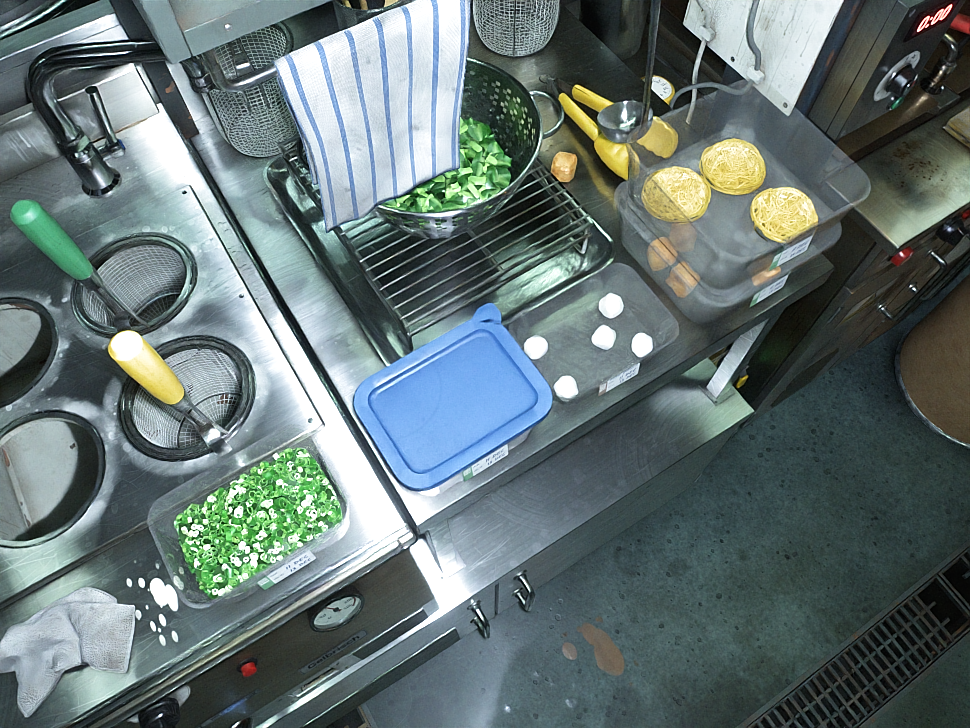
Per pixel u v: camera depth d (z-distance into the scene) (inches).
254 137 41.33
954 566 70.83
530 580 55.95
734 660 63.94
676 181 33.71
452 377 30.34
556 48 44.52
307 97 22.59
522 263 33.69
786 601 66.22
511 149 34.70
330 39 21.62
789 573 67.38
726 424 50.38
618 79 43.21
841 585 66.79
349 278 36.74
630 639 64.90
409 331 32.85
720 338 34.99
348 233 38.05
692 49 49.23
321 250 37.35
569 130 41.32
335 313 35.85
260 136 41.41
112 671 26.79
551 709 62.32
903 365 75.66
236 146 41.08
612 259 36.20
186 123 40.48
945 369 68.74
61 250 26.15
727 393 51.30
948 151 45.62
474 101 35.28
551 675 63.60
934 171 44.84
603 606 66.26
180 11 18.88
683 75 47.49
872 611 65.66
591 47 44.54
